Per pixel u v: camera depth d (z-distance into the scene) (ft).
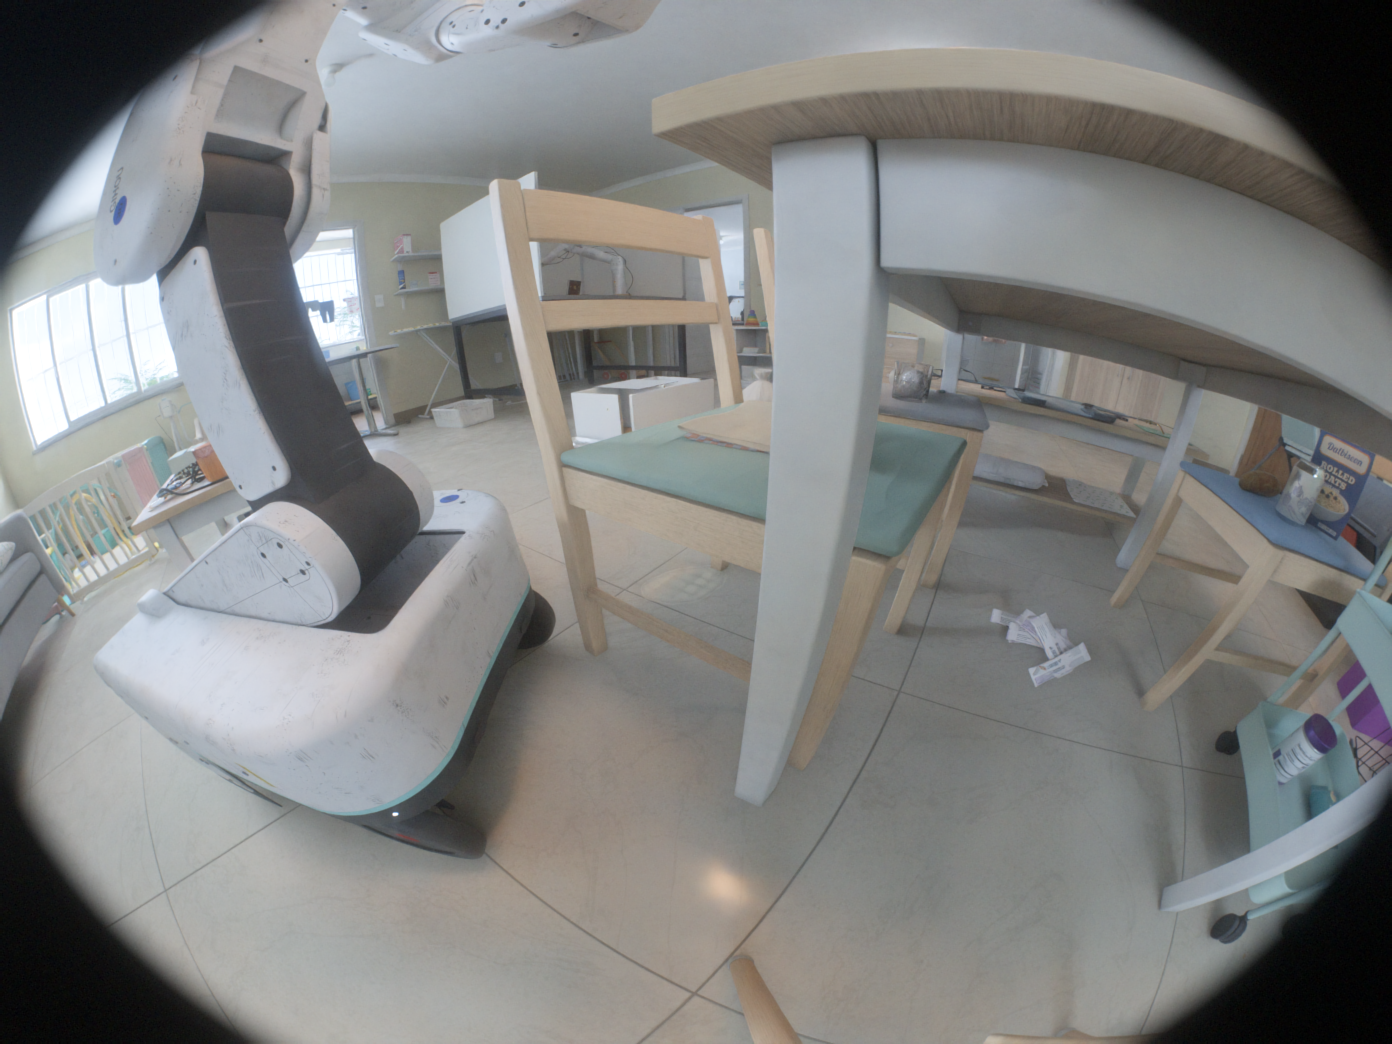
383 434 8.839
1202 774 1.003
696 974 0.790
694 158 8.663
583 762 1.749
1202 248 0.183
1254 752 0.728
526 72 3.413
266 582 0.875
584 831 1.401
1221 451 5.553
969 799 1.402
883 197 0.388
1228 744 1.001
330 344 11.813
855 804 1.489
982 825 1.258
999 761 1.558
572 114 5.410
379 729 0.808
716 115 0.312
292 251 0.782
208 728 0.547
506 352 12.253
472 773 1.623
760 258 2.310
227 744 0.542
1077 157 0.213
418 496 1.312
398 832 0.924
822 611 0.788
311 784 0.664
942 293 1.576
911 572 2.250
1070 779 1.340
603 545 3.659
